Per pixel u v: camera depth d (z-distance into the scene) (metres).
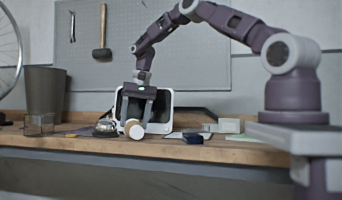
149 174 1.554
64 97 1.783
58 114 1.581
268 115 0.573
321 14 1.304
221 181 1.417
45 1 1.882
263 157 0.784
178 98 1.521
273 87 0.580
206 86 1.456
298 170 0.466
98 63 1.692
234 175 0.841
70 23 1.764
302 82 0.552
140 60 1.021
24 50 1.922
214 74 1.445
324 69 1.287
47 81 1.518
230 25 0.719
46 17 1.871
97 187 1.663
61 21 1.826
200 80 1.469
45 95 1.517
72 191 1.722
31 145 1.072
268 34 0.614
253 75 1.393
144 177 1.563
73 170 1.728
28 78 1.509
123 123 1.018
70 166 1.738
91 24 1.725
